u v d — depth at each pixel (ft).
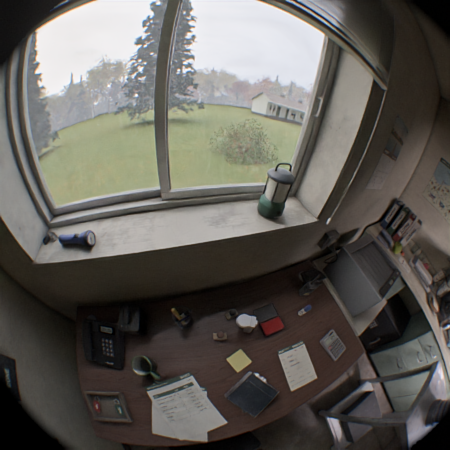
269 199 1.831
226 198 2.050
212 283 2.332
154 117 1.119
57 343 1.100
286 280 2.714
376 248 2.780
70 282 1.234
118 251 1.261
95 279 1.379
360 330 2.040
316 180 1.986
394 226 3.238
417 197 2.880
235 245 1.829
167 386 1.189
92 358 1.004
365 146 1.423
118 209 1.554
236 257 2.024
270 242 2.065
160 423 0.721
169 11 0.399
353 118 1.214
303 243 2.496
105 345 1.241
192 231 1.614
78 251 1.120
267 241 2.020
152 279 1.748
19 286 0.720
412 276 2.302
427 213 2.580
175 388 1.195
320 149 1.797
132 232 1.461
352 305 2.280
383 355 2.414
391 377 1.451
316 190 2.020
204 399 1.151
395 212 3.163
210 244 1.660
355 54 0.513
